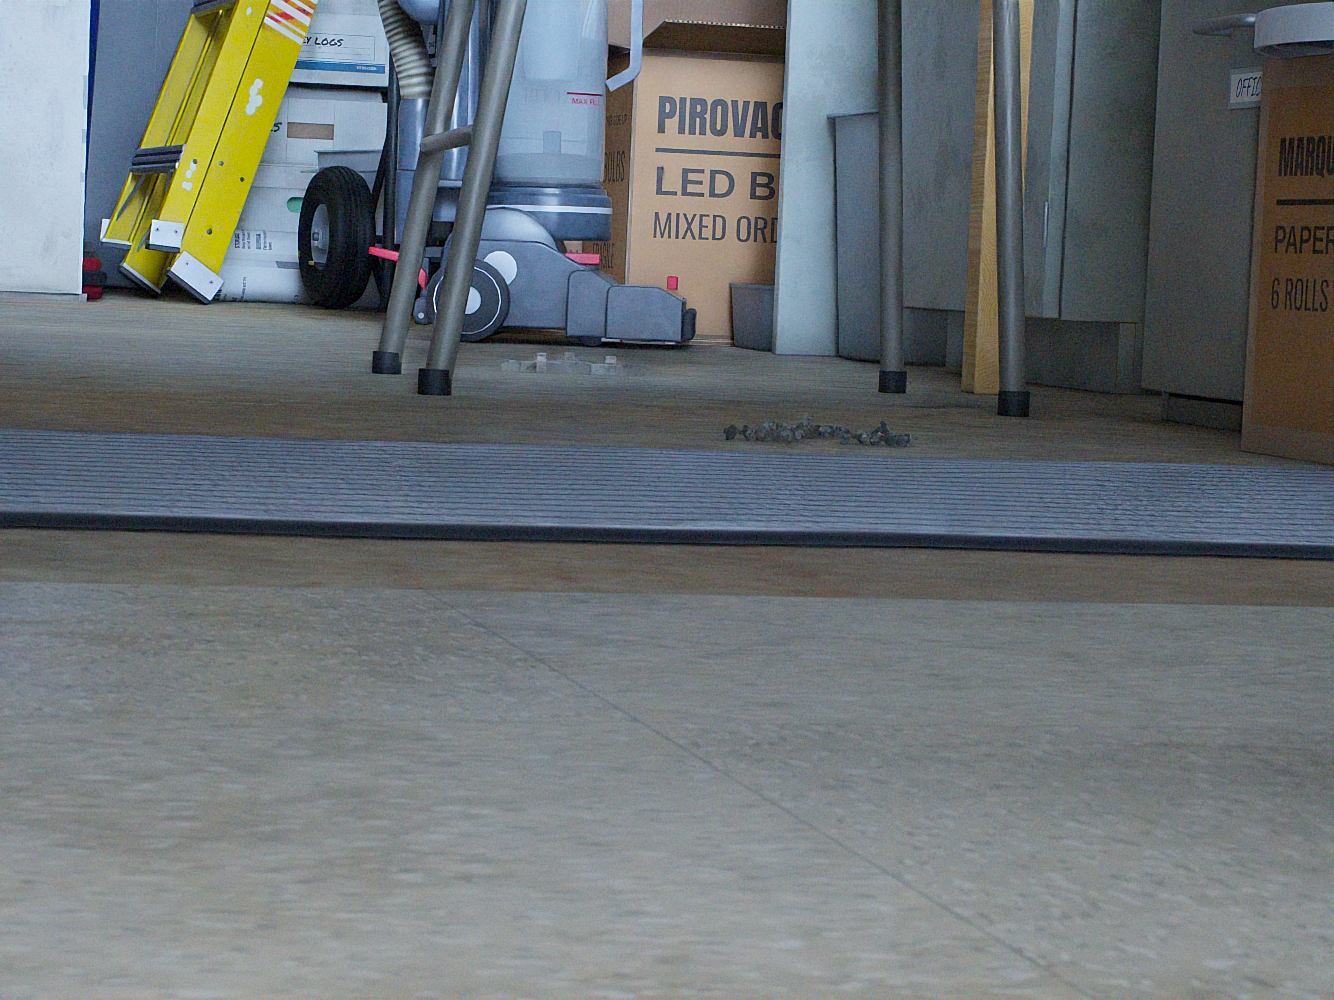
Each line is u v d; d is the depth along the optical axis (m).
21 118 5.667
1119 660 0.983
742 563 1.249
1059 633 1.051
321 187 5.943
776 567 1.238
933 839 0.658
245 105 5.909
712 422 2.349
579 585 1.138
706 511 1.425
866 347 4.078
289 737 0.757
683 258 4.514
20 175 5.674
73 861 0.595
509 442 1.987
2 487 1.387
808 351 4.242
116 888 0.573
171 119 6.367
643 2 4.307
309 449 1.738
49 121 5.678
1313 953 0.562
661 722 0.808
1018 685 0.913
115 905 0.558
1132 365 3.311
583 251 4.748
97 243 7.253
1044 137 3.293
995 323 3.136
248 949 0.528
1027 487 1.682
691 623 1.033
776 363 3.849
